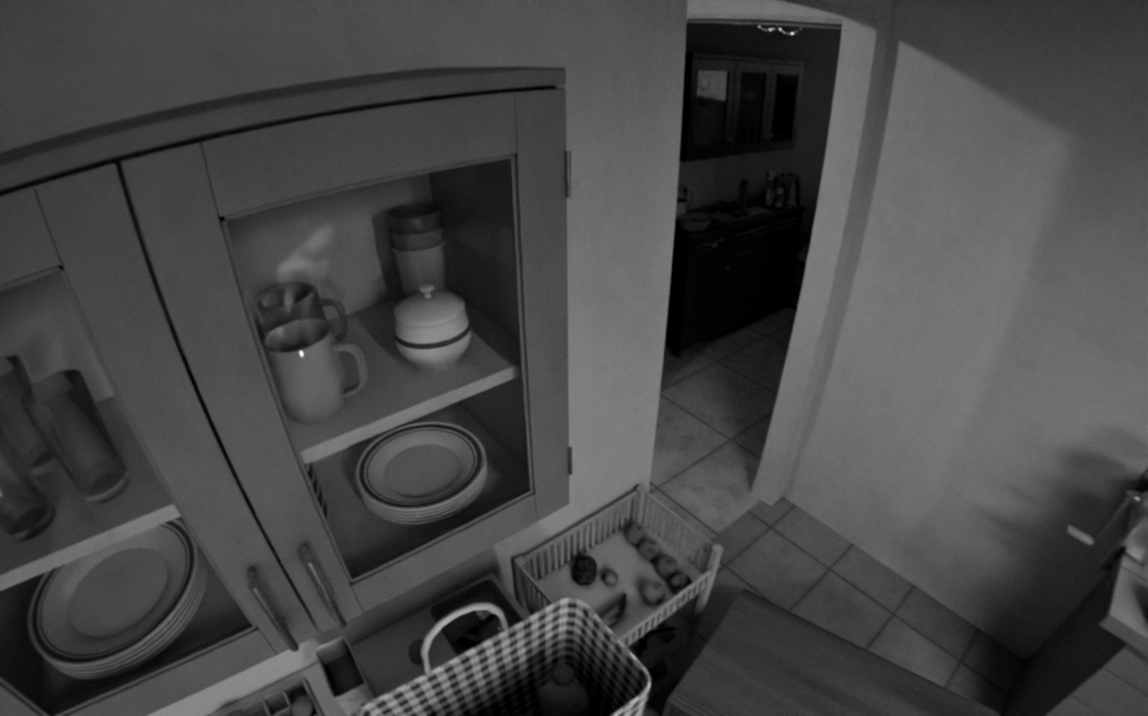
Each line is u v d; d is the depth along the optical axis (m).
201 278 0.381
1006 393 1.513
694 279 3.293
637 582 1.424
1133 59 0.920
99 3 0.435
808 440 2.285
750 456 2.766
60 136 0.443
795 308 4.205
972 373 1.595
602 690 0.920
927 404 1.770
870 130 1.579
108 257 0.328
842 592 2.027
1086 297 1.223
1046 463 1.450
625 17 0.869
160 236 0.348
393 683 1.055
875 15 1.335
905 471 1.923
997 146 1.297
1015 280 1.387
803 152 4.146
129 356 0.366
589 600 1.378
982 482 1.663
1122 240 1.096
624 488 1.539
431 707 0.809
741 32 3.142
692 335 3.534
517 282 0.586
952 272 1.550
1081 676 1.041
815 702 1.115
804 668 1.194
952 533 1.813
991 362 1.529
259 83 0.591
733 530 2.351
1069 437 1.367
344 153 0.411
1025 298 1.378
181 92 0.537
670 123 1.046
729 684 1.178
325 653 0.960
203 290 0.385
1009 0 1.102
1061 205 1.205
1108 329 1.194
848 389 2.037
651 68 0.955
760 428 2.958
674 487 2.595
